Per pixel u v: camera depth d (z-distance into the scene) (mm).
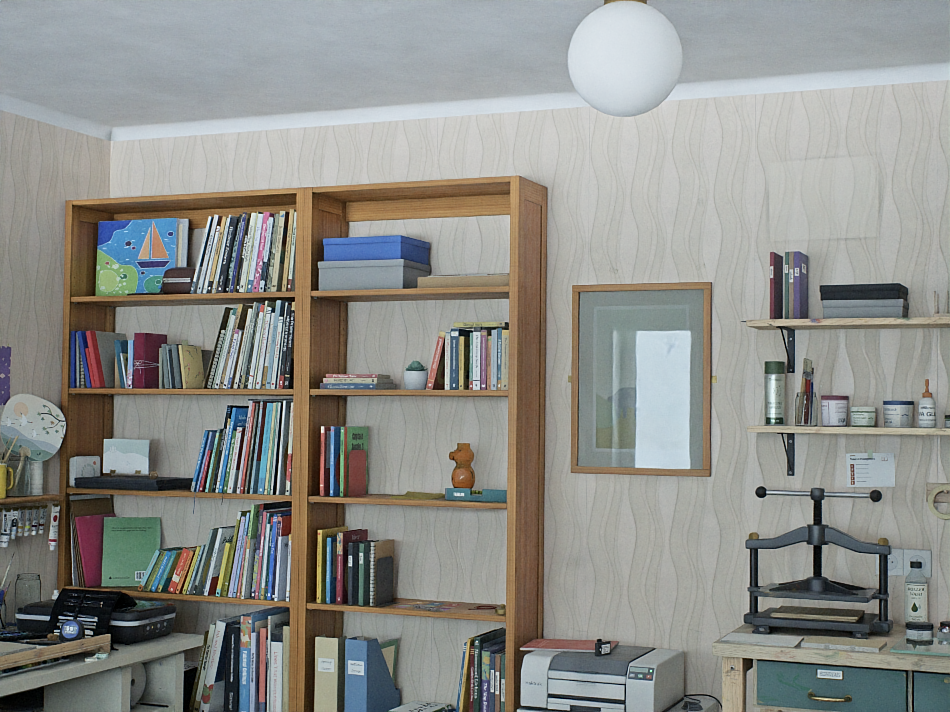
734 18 4063
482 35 4276
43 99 5228
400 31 4241
